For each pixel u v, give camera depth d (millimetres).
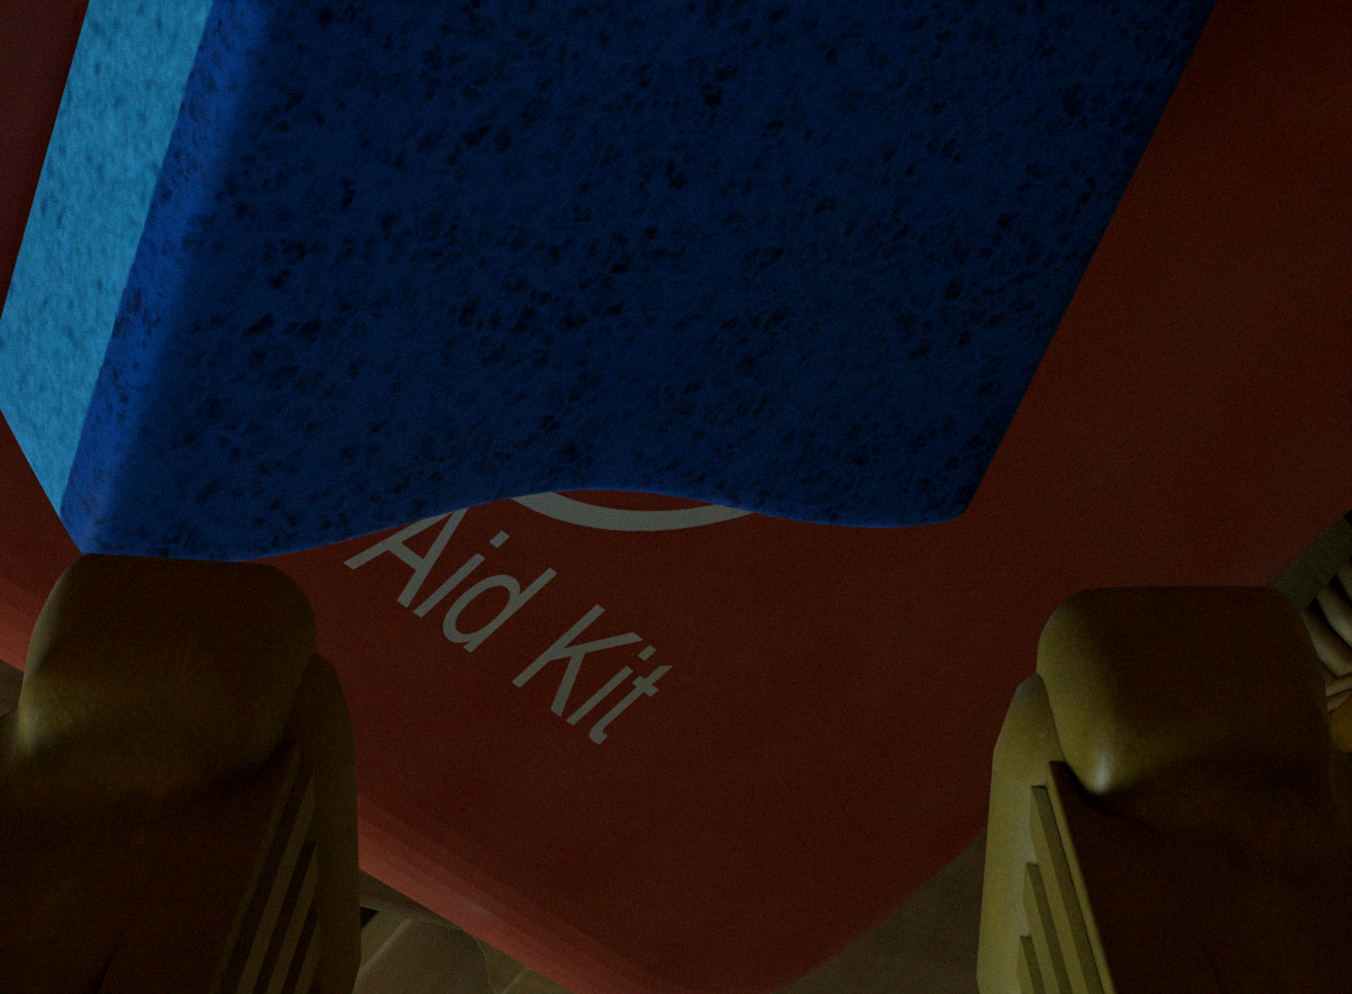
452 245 276
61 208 279
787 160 289
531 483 300
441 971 1045
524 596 354
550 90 270
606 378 296
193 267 264
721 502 316
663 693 377
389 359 281
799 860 413
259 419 278
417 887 383
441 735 362
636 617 366
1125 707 180
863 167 294
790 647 383
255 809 180
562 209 279
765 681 385
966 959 622
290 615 188
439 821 372
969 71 293
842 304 305
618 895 399
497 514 343
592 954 405
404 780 364
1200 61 352
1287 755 180
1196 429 395
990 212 306
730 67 278
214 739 181
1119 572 407
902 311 310
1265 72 358
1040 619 405
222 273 266
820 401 312
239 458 280
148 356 269
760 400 308
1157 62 304
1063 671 186
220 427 277
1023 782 188
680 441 306
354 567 338
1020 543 392
